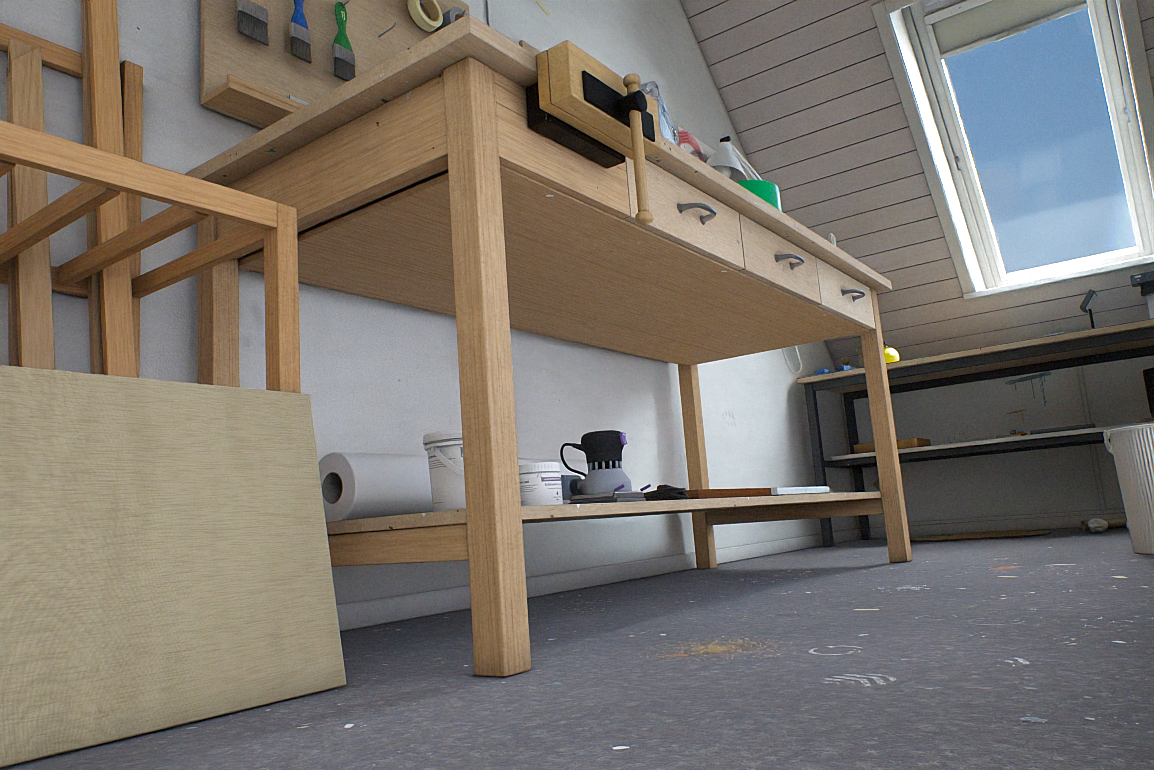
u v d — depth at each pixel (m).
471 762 0.700
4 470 0.861
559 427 2.545
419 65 1.243
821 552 3.508
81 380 0.951
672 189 1.689
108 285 1.409
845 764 0.619
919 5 3.643
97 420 0.951
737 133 4.042
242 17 1.761
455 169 1.222
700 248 1.753
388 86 1.295
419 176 1.318
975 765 0.594
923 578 2.021
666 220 1.648
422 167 1.287
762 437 3.733
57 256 1.459
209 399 1.071
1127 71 3.492
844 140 3.860
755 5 3.640
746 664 1.058
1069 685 0.812
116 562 0.919
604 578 2.595
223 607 1.000
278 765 0.736
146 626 0.923
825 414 4.426
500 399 1.163
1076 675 0.853
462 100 1.226
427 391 2.125
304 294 1.867
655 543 2.881
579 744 0.733
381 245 1.580
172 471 1.003
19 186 1.341
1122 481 2.292
